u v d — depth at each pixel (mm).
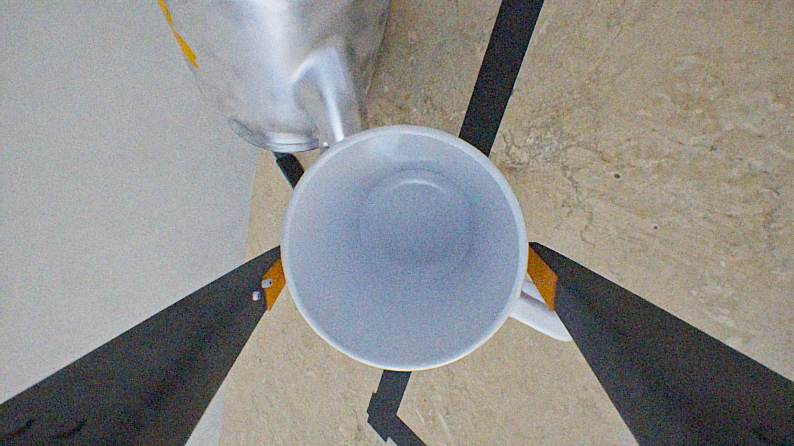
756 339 178
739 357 82
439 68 275
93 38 452
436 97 280
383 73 311
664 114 192
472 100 261
